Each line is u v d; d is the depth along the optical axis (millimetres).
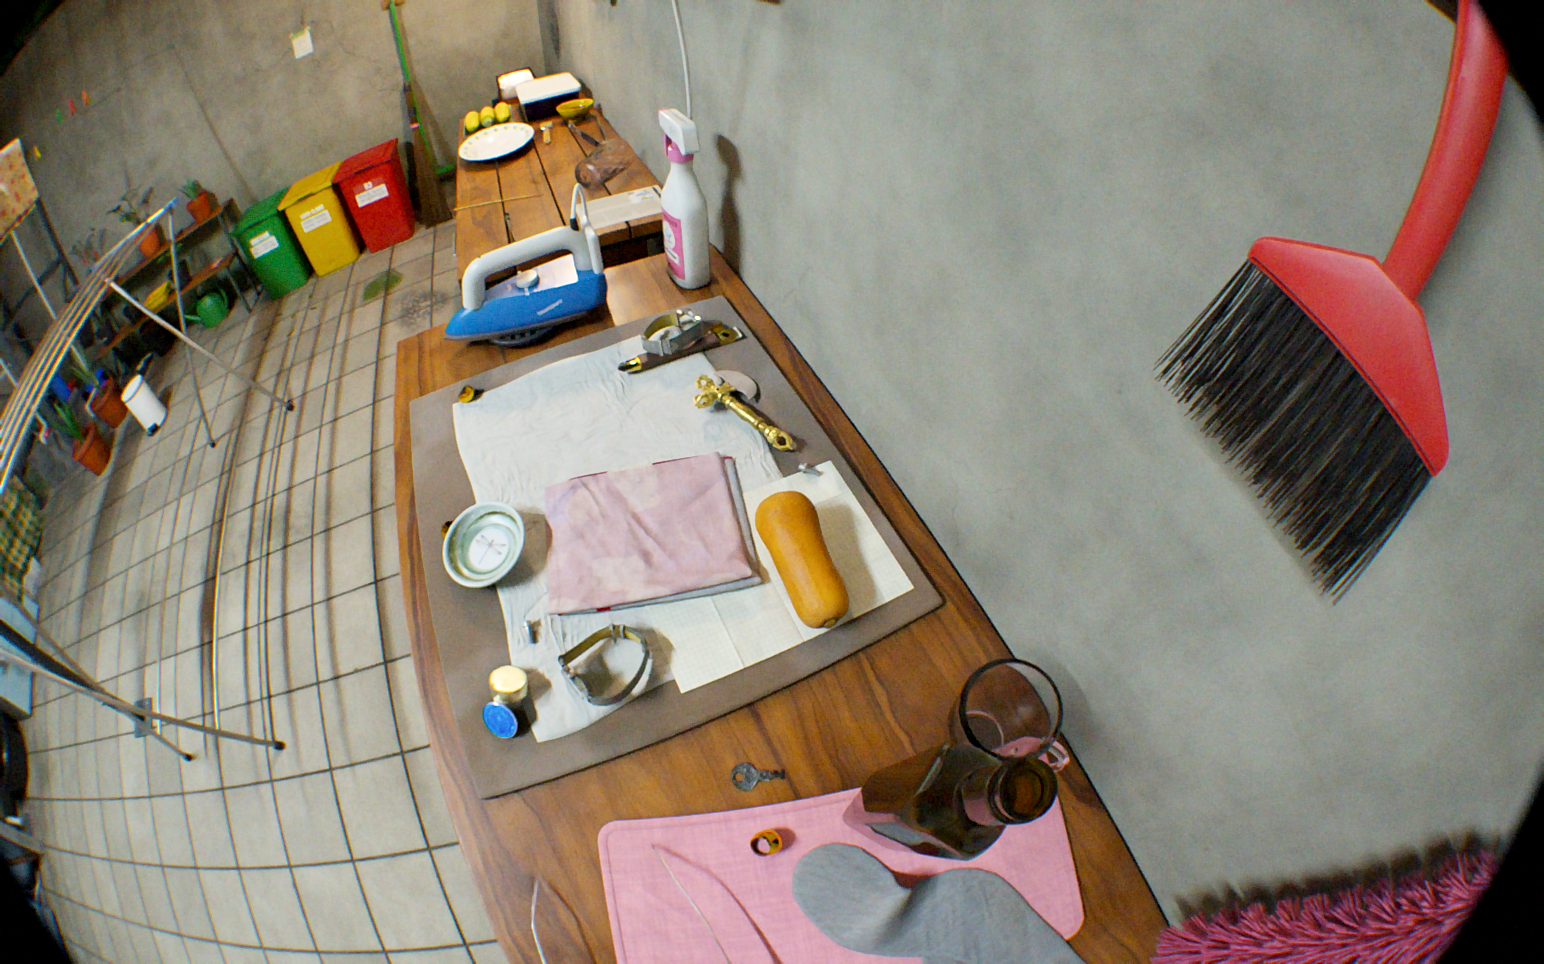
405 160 2367
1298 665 188
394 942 692
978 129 314
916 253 436
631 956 303
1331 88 92
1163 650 299
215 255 1991
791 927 326
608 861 357
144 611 1063
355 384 1745
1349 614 154
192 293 2021
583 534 533
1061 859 344
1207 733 261
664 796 400
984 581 501
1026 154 288
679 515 549
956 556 537
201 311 1965
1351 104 87
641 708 440
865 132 427
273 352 1891
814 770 417
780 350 725
